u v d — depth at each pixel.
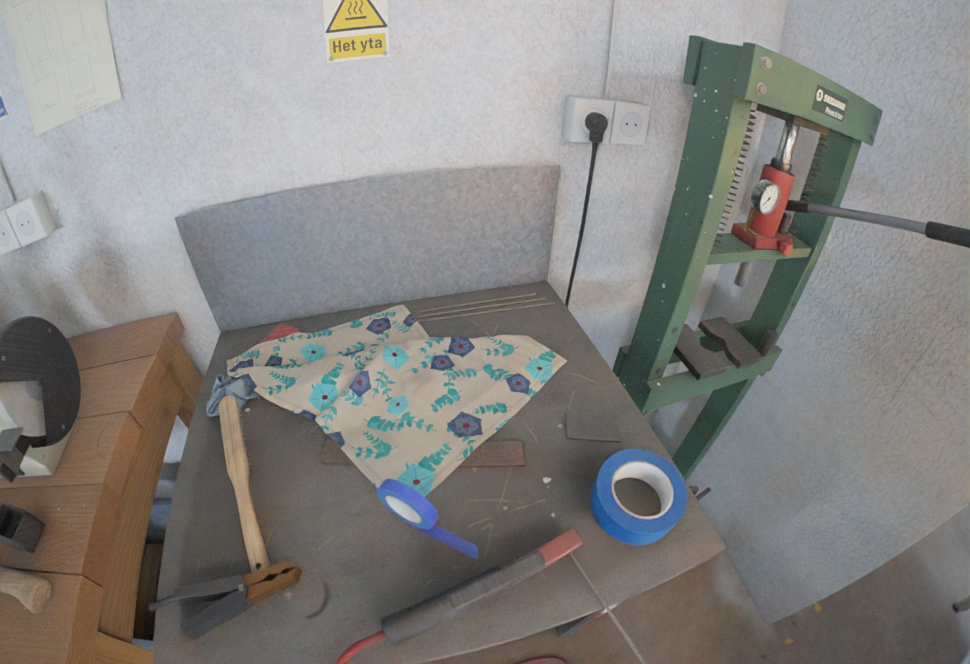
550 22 0.537
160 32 0.365
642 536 0.399
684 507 0.415
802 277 0.667
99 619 0.275
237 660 0.288
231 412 0.488
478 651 0.906
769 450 0.919
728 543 1.089
